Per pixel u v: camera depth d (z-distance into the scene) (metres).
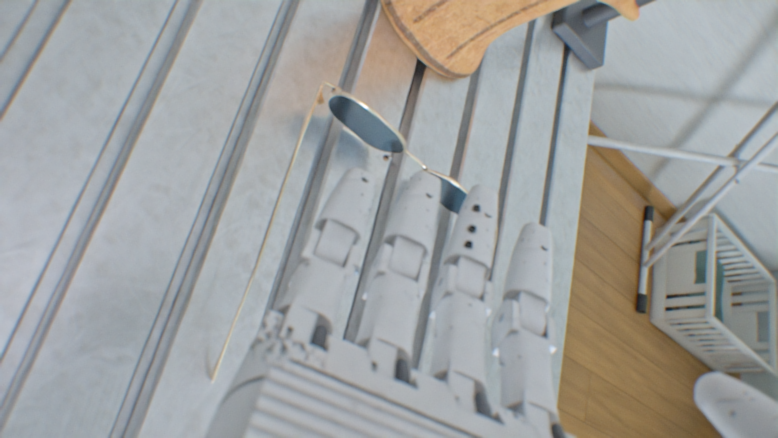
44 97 0.243
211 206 0.296
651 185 2.063
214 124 0.291
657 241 1.967
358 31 0.380
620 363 1.846
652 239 1.980
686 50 1.551
